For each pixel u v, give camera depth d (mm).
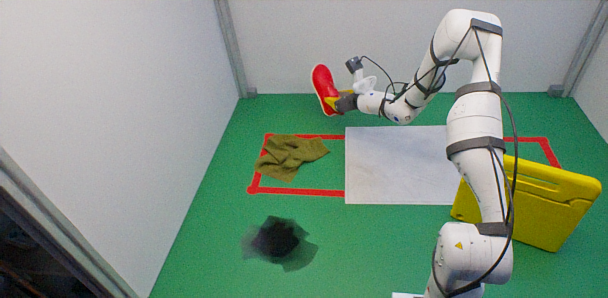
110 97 770
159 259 974
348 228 1022
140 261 889
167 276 966
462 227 563
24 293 1388
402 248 958
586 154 1141
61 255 634
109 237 776
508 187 494
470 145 589
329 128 1368
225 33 1375
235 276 946
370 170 1182
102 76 745
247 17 1360
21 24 566
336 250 973
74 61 672
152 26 919
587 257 889
